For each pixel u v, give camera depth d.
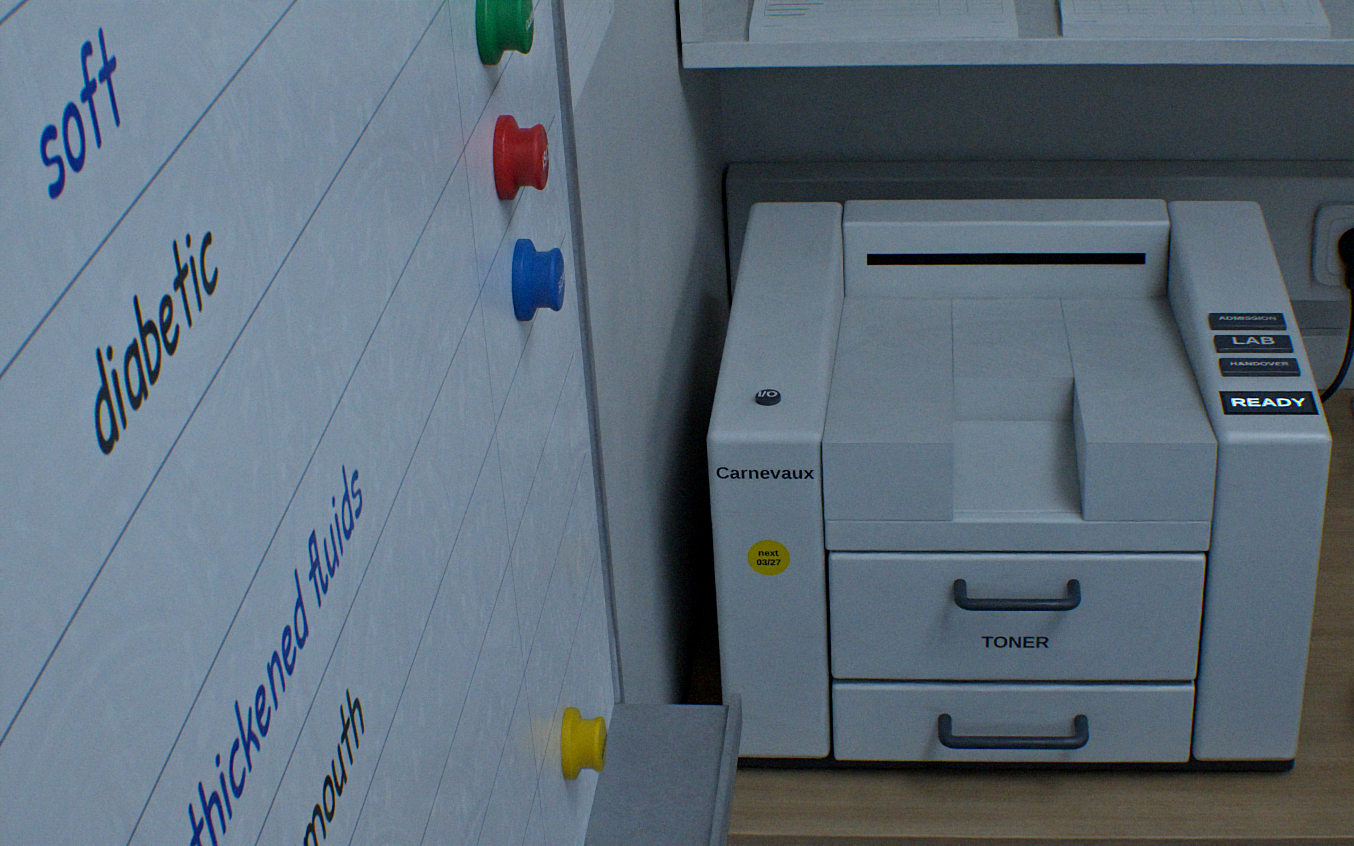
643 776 1.234
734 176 2.054
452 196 0.866
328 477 0.690
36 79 0.460
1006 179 2.019
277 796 0.634
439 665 0.843
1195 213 1.775
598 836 1.190
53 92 0.469
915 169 2.046
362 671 0.730
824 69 2.033
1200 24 1.661
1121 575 1.522
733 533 1.538
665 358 1.645
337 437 0.701
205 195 0.572
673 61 1.691
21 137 0.453
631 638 1.466
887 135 2.060
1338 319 2.106
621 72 1.417
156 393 0.536
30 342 0.459
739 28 1.732
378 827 0.749
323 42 0.681
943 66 2.020
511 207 0.985
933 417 1.535
